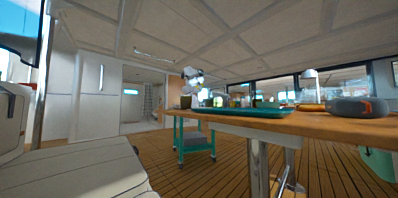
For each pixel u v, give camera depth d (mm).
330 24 1150
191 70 883
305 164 987
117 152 489
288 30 1265
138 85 3979
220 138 1760
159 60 2118
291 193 661
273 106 643
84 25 1192
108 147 542
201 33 1321
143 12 1023
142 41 1488
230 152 1236
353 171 884
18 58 1506
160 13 1034
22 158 437
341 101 232
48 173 332
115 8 982
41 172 338
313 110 440
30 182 294
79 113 1614
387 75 1870
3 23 490
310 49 1692
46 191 264
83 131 1631
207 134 2000
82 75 1660
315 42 1504
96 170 350
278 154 1188
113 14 1047
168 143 1524
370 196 641
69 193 261
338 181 767
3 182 297
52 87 1692
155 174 840
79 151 489
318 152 1241
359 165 973
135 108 3864
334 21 1128
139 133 2062
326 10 978
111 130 1860
